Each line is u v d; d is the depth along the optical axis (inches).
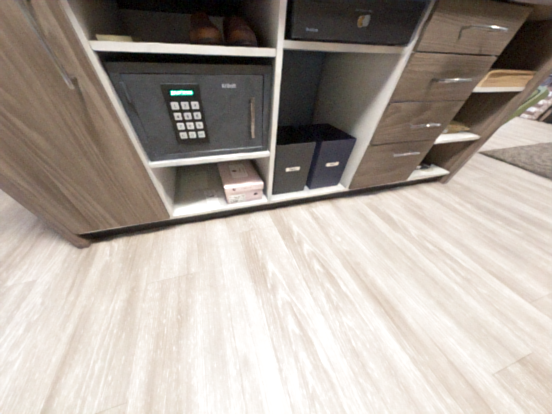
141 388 19.08
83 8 16.97
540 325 24.83
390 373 20.59
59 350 21.22
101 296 25.91
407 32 22.74
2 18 13.96
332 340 22.79
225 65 20.90
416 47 24.06
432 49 24.60
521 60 35.48
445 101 31.38
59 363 20.36
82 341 21.93
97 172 23.70
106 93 18.86
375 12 20.45
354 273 29.86
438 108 32.02
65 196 24.71
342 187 42.32
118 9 27.17
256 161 39.70
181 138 24.85
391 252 33.28
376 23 21.19
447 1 21.23
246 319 24.27
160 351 21.44
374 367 20.95
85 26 16.65
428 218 40.63
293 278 28.87
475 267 31.43
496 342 23.17
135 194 27.39
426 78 27.35
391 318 24.91
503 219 41.16
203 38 19.23
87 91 18.10
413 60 24.92
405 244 34.80
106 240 33.33
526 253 34.07
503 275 30.43
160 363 20.63
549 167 60.63
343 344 22.51
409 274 30.03
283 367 20.70
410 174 43.83
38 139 19.66
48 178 22.59
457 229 38.30
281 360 21.16
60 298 25.54
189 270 29.35
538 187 52.14
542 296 27.91
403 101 29.05
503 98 38.49
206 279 28.30
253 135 25.99
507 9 23.69
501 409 18.74
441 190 49.39
